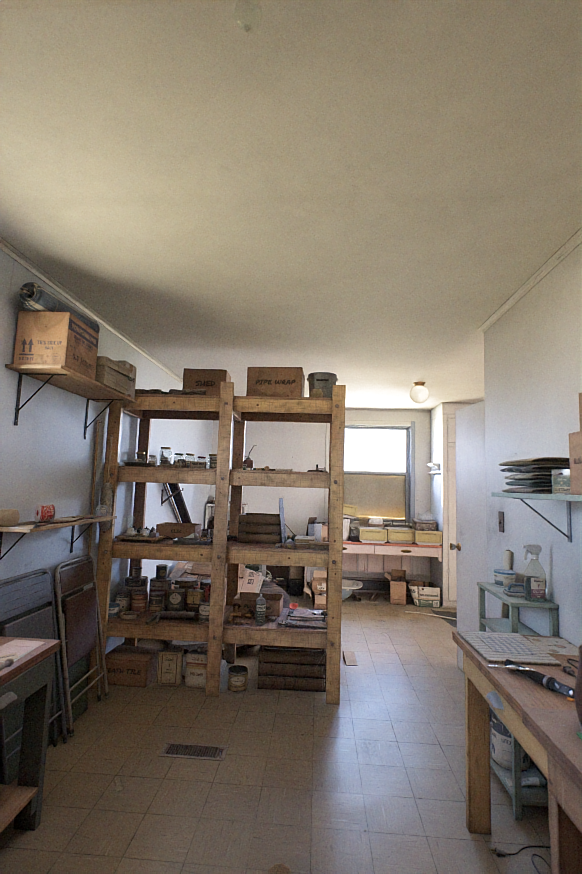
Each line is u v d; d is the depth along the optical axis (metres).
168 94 1.297
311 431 6.390
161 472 3.204
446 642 4.191
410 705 2.949
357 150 1.489
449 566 5.482
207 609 3.128
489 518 2.883
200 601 3.161
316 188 1.686
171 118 1.383
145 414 3.760
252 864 1.677
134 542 3.176
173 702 2.885
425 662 3.690
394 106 1.313
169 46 1.154
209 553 3.121
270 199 1.760
